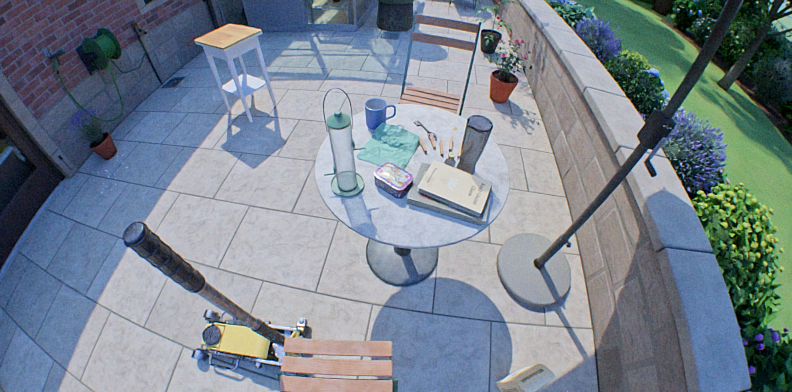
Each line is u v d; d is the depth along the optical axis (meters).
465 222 0.842
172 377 1.097
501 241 1.621
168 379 1.086
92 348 1.105
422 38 1.638
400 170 0.899
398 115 1.162
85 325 1.175
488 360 1.217
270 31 3.632
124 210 1.699
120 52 1.926
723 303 0.713
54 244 1.478
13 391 0.800
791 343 0.507
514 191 1.858
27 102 1.346
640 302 0.985
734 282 0.845
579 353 1.206
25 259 1.365
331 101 2.469
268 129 2.227
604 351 1.137
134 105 2.508
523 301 1.364
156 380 1.073
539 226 1.686
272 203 1.766
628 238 1.150
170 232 1.607
